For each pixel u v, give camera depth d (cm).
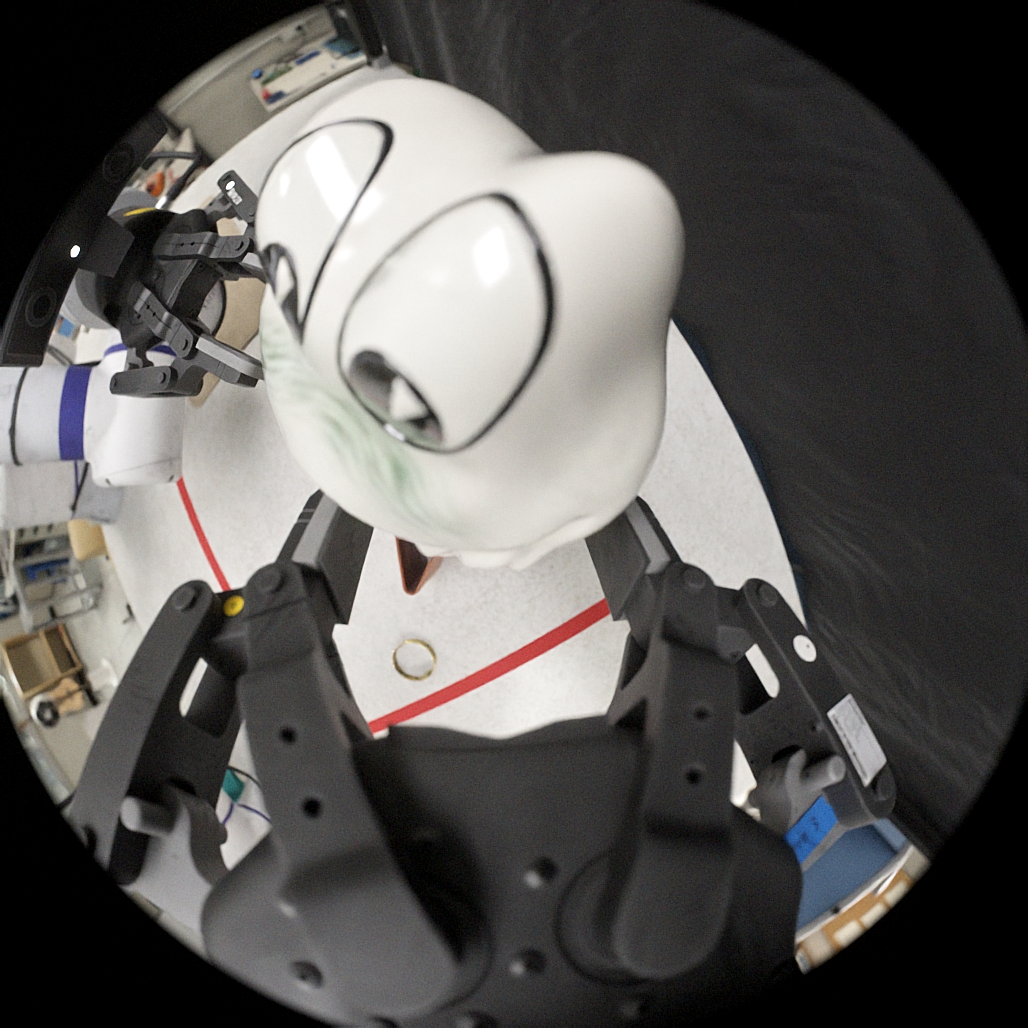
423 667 43.1
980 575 11.0
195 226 8.2
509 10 10.6
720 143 14.1
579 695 43.4
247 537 41.5
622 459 5.7
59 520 26.8
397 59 29.6
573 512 6.0
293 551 6.4
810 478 31.5
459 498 5.5
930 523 15.9
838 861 39.1
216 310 23.6
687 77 10.5
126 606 138.3
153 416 18.3
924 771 16.7
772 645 5.1
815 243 15.1
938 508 14.6
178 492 40.8
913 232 6.8
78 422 12.0
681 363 39.1
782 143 10.2
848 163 7.5
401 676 43.3
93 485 33.3
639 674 5.4
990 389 6.9
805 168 10.5
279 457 40.4
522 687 43.3
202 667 44.1
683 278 31.6
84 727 117.0
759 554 41.5
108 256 5.2
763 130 10.3
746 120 10.5
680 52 8.5
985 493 9.4
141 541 41.8
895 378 15.0
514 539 6.3
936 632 16.9
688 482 40.6
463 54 21.6
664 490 40.7
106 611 140.6
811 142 8.4
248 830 29.9
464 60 22.9
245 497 40.9
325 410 5.3
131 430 16.5
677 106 14.0
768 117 9.0
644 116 17.5
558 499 5.7
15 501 15.3
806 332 21.2
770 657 5.1
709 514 41.0
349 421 5.2
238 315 37.7
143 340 9.3
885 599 25.1
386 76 31.6
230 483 40.7
